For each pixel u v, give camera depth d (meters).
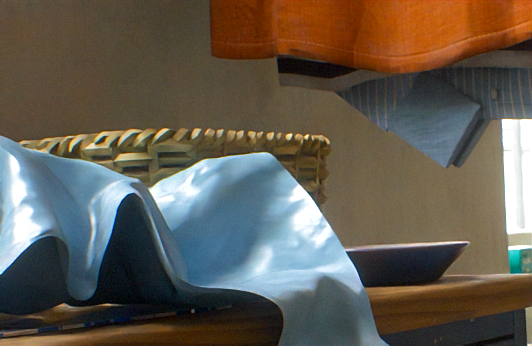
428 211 1.636
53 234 0.512
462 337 0.781
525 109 1.091
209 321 0.562
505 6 1.008
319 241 0.685
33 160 0.564
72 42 1.110
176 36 1.226
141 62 1.184
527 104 1.089
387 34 1.069
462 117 1.116
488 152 1.783
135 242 0.645
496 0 1.007
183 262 0.609
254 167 0.708
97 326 0.549
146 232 0.636
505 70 1.096
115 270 0.660
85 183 0.606
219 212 0.686
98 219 0.588
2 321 0.581
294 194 0.706
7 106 1.046
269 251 0.688
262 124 1.340
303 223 0.694
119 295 0.665
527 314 3.658
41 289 0.592
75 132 1.111
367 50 1.072
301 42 1.060
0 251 0.517
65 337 0.496
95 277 0.548
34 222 0.513
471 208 1.737
